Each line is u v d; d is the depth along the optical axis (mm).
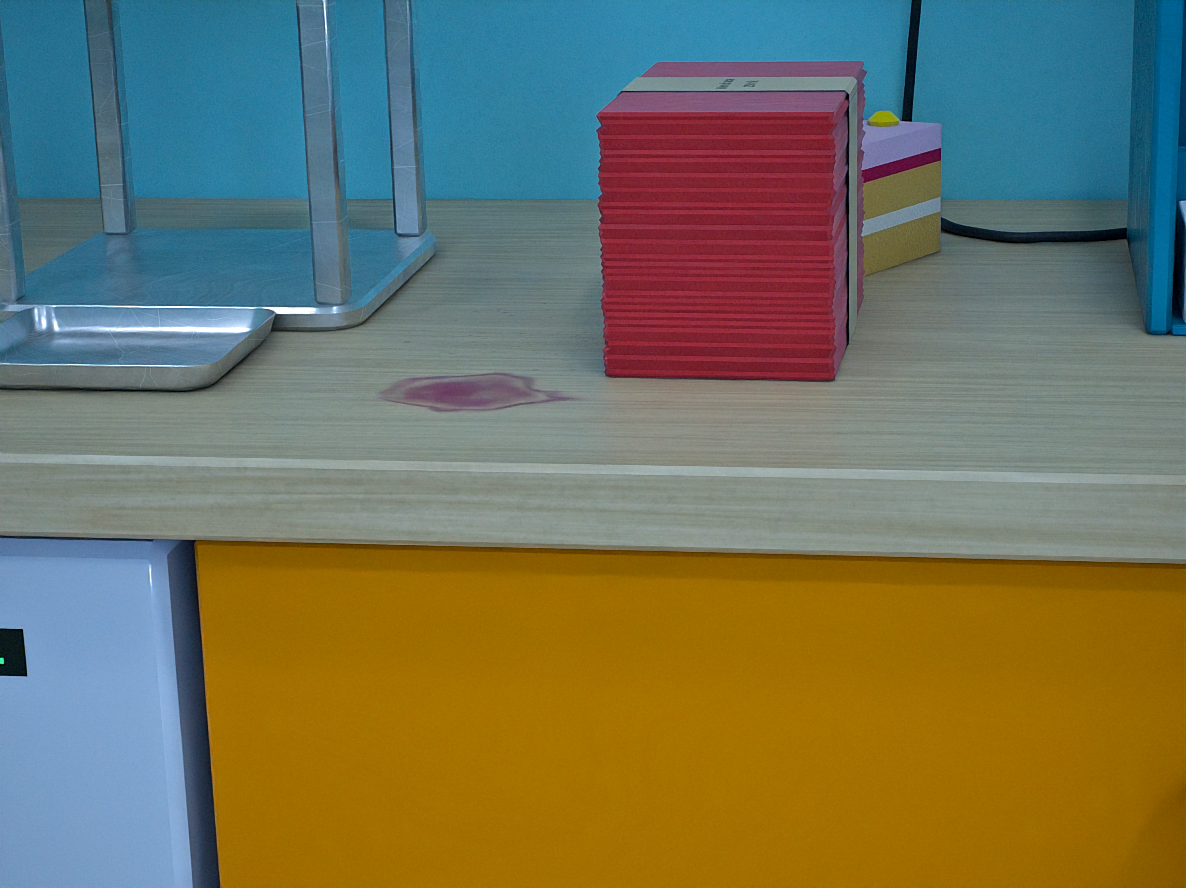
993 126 1525
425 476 1024
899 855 1060
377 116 1583
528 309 1283
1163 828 1039
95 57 1410
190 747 1117
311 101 1222
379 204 1573
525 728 1071
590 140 1566
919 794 1051
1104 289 1290
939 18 1512
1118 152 1517
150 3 1585
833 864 1066
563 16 1547
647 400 1107
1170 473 981
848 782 1055
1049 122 1519
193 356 1204
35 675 1100
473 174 1584
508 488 1020
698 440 1044
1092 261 1355
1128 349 1170
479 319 1265
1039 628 1023
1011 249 1391
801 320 1122
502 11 1552
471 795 1084
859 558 1027
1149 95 1197
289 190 1605
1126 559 989
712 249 1120
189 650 1114
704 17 1533
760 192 1109
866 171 1320
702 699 1054
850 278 1182
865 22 1519
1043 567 1015
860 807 1057
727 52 1537
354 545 1061
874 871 1064
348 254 1253
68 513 1054
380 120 1583
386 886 1102
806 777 1057
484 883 1095
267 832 1104
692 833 1072
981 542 995
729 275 1122
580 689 1062
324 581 1066
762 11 1527
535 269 1375
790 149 1103
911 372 1141
